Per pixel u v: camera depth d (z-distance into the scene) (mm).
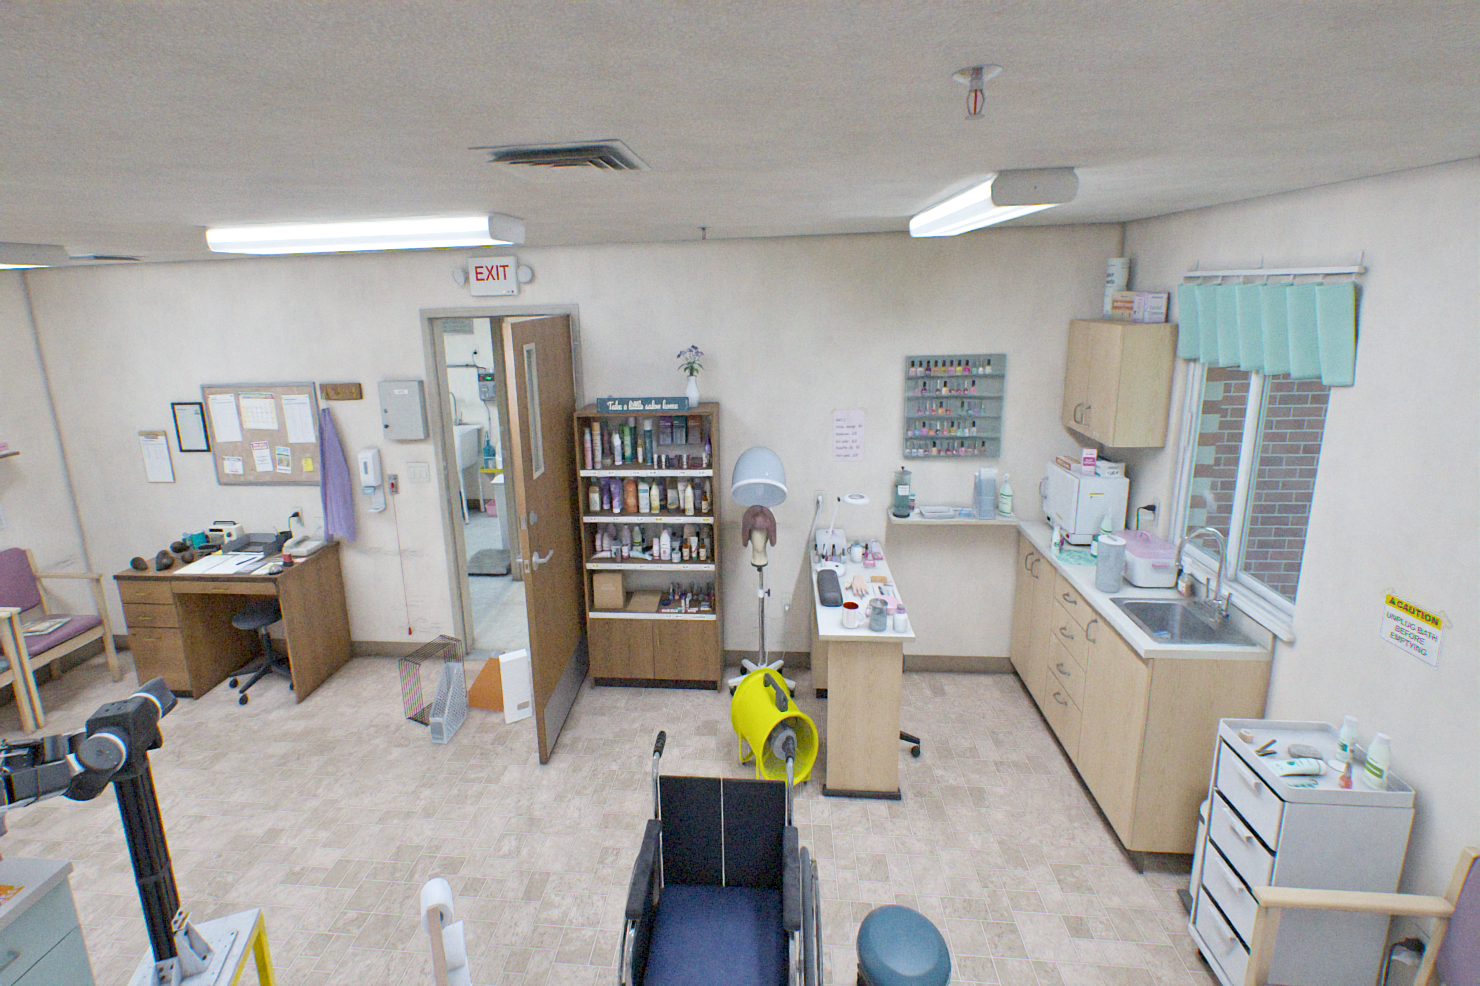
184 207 1983
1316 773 2119
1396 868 2048
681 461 4024
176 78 854
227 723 4132
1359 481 2239
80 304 4527
